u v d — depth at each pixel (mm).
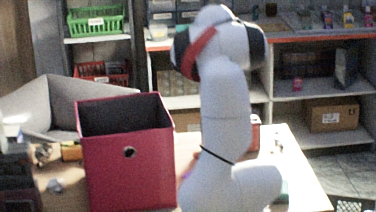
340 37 3410
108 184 1692
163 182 1726
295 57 3821
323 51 3826
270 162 1350
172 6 3703
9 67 3958
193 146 2131
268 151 2071
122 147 1649
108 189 1699
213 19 1355
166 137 1669
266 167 1329
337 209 3123
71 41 3449
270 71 3515
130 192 1719
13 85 4016
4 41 3877
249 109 1258
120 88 3172
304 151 3797
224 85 1215
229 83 1215
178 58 1283
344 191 3418
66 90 3269
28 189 1666
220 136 1243
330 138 3825
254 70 4000
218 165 1257
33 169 1679
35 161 2068
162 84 3659
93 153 1639
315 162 3758
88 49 3875
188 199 1267
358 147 3831
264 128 2238
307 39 3396
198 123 3770
